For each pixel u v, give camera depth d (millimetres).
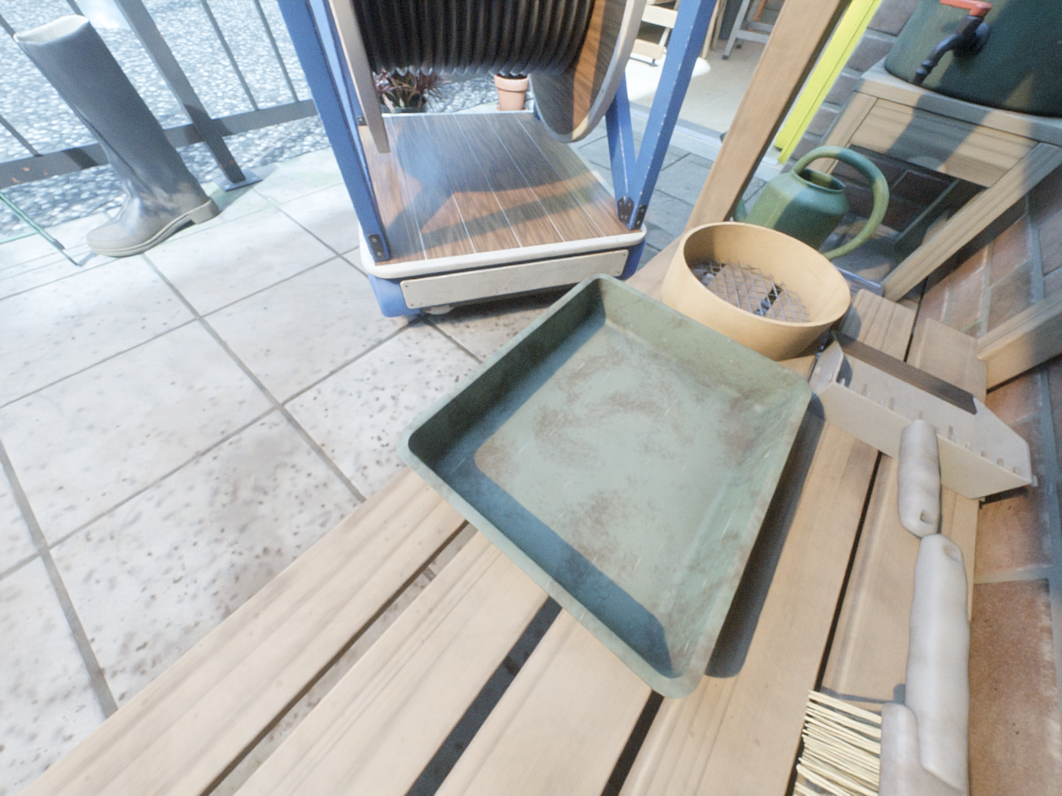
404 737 216
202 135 856
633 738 382
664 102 524
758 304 486
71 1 643
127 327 651
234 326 672
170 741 208
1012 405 442
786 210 721
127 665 385
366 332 687
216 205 865
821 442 363
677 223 1014
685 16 456
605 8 541
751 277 506
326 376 624
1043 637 274
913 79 596
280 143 1123
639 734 385
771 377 350
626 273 757
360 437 560
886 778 184
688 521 302
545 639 251
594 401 366
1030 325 412
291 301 721
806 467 345
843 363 426
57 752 345
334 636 242
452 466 314
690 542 292
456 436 326
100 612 410
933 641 206
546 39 596
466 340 696
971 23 548
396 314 650
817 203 688
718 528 282
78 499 477
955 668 198
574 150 886
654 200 1084
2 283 691
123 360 609
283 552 459
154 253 774
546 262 650
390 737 216
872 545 308
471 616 255
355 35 433
